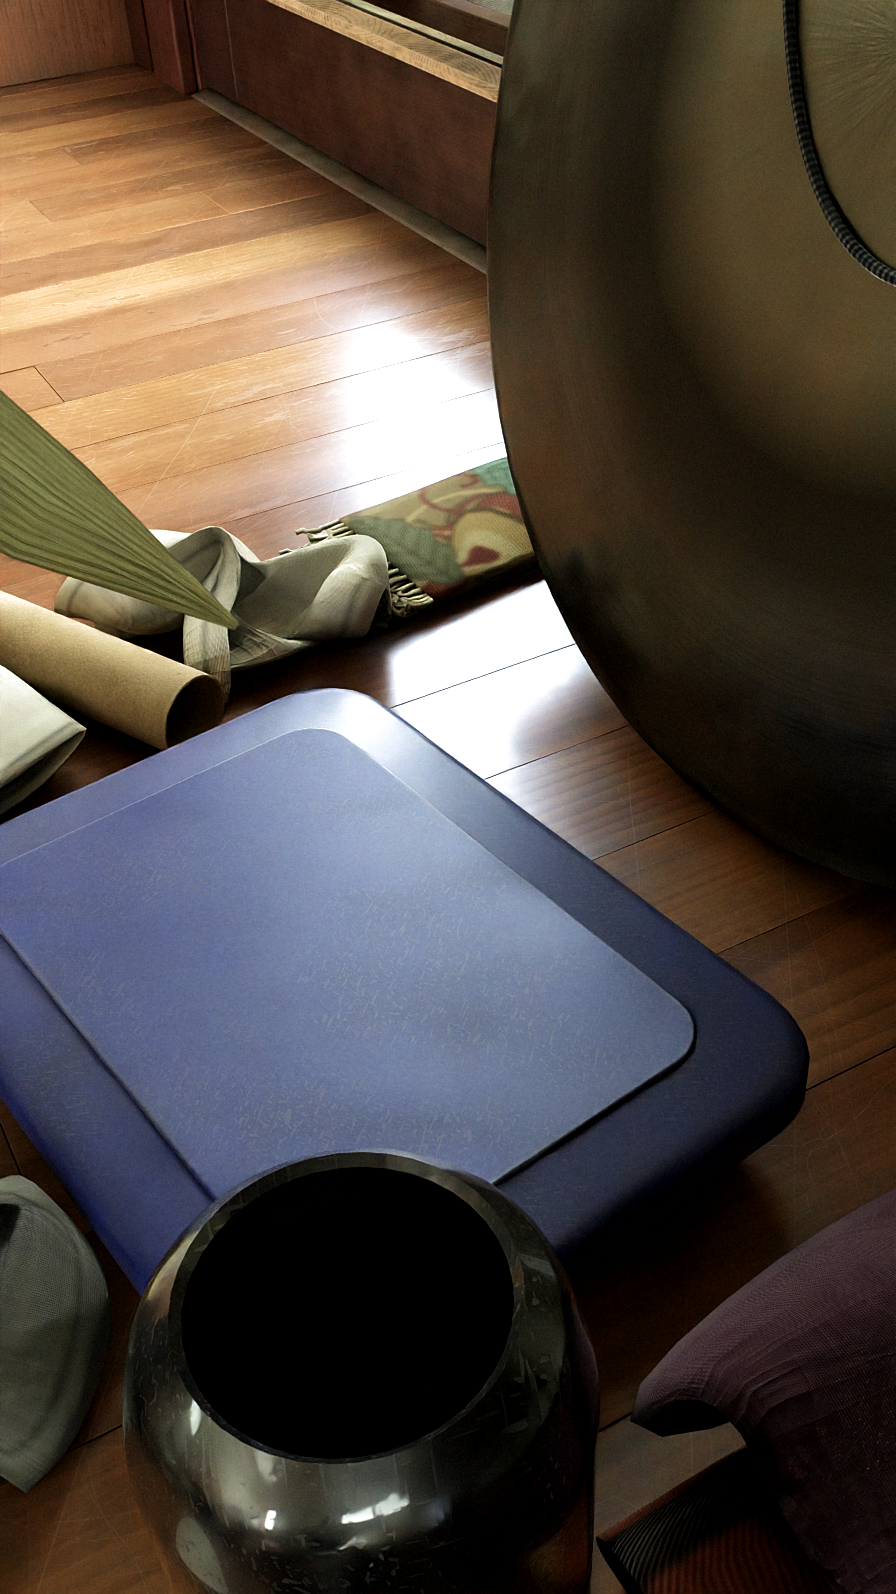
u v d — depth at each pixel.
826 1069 0.583
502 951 0.553
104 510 0.236
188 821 0.619
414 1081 0.508
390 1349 0.380
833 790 0.624
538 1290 0.297
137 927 0.572
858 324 0.589
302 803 0.624
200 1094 0.509
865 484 0.592
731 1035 0.520
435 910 0.571
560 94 0.749
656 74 0.684
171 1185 0.484
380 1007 0.535
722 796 0.679
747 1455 0.429
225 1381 0.355
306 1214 0.343
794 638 0.632
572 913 0.570
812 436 0.613
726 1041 0.518
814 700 0.627
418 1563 0.273
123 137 1.580
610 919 0.567
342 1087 0.508
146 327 1.183
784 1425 0.385
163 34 1.680
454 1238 0.347
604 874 0.587
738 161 0.639
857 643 0.604
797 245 0.613
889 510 0.584
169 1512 0.284
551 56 0.755
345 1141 0.491
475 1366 0.374
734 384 0.649
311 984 0.545
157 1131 0.501
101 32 1.775
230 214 1.378
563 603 0.767
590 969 0.544
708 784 0.687
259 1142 0.492
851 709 0.611
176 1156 0.492
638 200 0.695
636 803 0.711
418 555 0.861
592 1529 0.330
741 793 0.669
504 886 0.580
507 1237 0.305
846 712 0.613
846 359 0.595
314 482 0.972
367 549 0.802
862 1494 0.382
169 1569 0.298
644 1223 0.482
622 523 0.720
